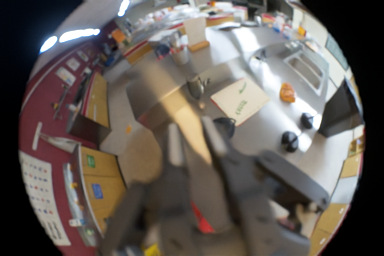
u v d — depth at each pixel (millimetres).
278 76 512
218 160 55
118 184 1319
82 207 569
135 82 566
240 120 487
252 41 478
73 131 1229
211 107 552
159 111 512
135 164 1603
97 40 3681
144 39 1447
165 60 565
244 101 509
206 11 1381
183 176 52
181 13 1496
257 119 476
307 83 432
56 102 874
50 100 667
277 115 452
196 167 482
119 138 1863
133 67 937
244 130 478
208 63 468
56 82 800
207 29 917
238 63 510
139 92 518
